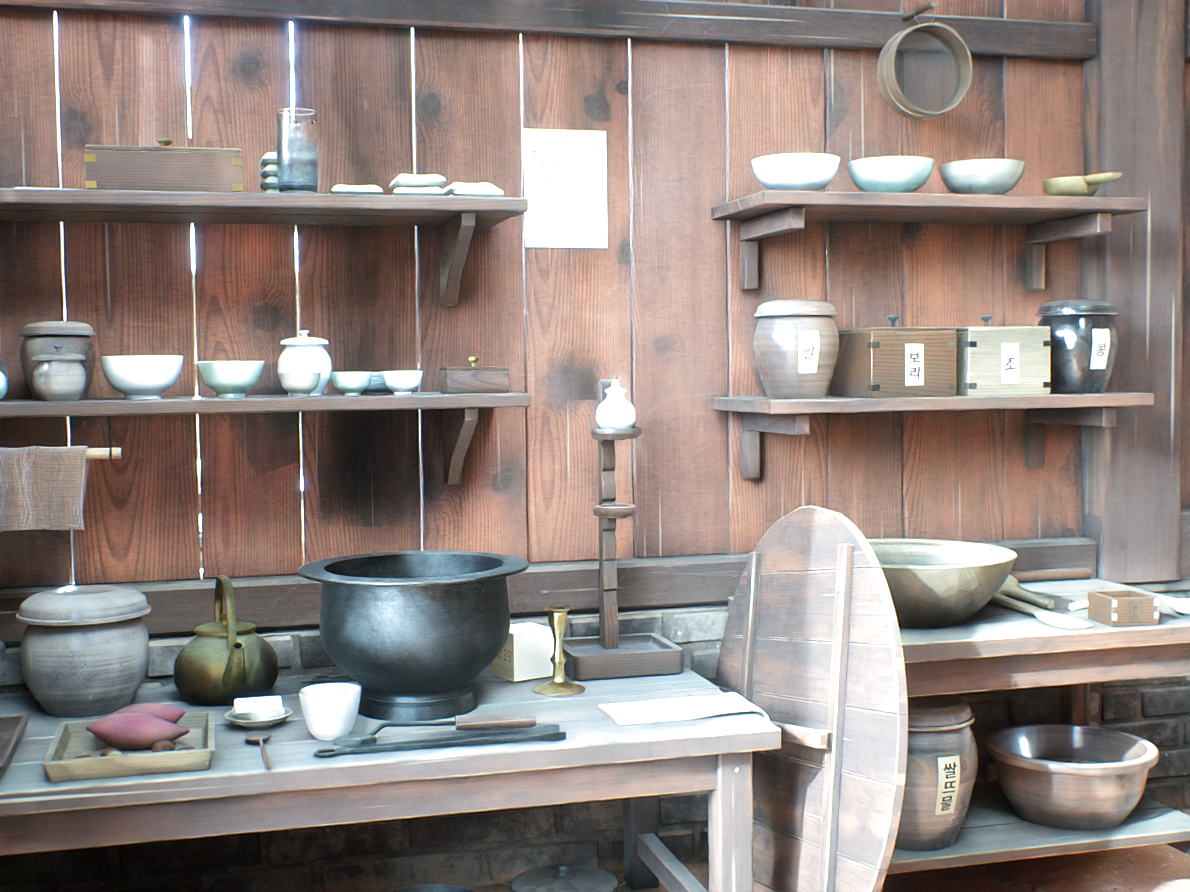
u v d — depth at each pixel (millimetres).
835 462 2892
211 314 2567
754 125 2814
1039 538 3025
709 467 2823
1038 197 2665
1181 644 2454
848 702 2168
